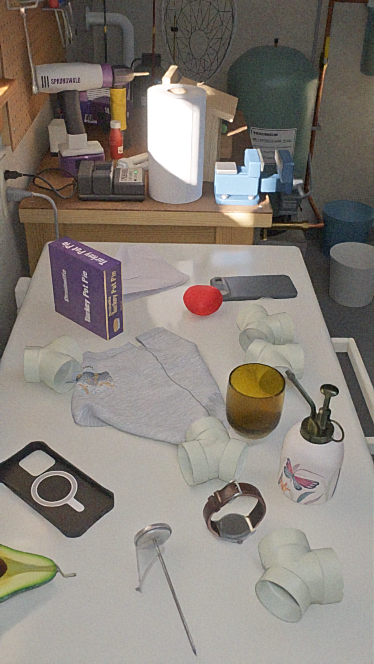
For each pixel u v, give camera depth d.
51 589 0.675
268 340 1.061
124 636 0.635
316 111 2.875
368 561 0.715
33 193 1.338
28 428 0.878
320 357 1.035
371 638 0.639
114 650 0.622
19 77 1.346
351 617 0.658
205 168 1.510
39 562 0.678
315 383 0.979
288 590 0.622
